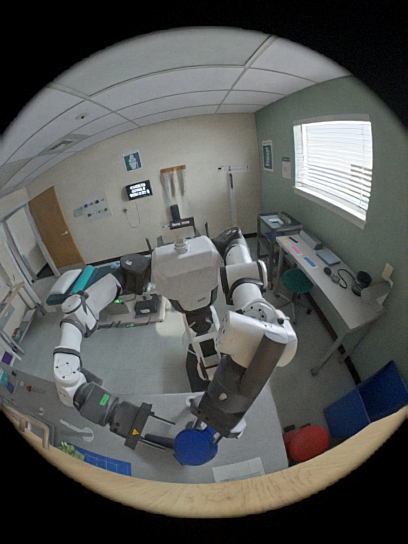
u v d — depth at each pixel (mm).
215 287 748
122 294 1749
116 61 350
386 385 614
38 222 2575
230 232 704
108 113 1135
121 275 605
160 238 804
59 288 1743
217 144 2453
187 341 1827
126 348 1808
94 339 1930
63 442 333
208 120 2187
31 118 413
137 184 2606
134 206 2938
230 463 353
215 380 257
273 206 2602
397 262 680
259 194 3028
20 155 810
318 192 1535
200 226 3316
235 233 678
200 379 1311
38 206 2384
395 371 570
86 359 1680
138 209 2982
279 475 73
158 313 2210
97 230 3092
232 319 244
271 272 2123
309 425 680
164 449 236
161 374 1533
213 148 2491
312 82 676
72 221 2880
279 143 1812
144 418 269
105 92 685
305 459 486
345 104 581
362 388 873
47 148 1172
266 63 549
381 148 522
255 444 402
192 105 1587
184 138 2347
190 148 2460
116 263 2117
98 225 3036
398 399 434
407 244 570
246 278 445
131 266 623
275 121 1664
